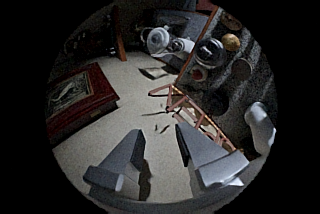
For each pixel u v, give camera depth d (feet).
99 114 0.675
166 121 0.962
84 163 0.362
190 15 0.982
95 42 1.152
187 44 1.204
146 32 2.036
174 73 2.016
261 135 0.292
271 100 0.340
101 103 0.593
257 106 0.537
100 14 0.721
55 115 0.304
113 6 0.716
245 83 0.612
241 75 0.533
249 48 0.356
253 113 0.550
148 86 1.277
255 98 0.556
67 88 0.525
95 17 0.701
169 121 0.977
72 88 0.563
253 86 0.533
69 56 0.992
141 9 1.345
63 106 0.407
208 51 0.507
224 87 0.862
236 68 0.549
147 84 1.303
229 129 1.013
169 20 1.571
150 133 0.800
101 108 0.615
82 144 0.453
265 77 0.341
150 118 0.915
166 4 1.461
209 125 1.185
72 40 0.599
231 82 0.759
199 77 0.894
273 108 0.325
